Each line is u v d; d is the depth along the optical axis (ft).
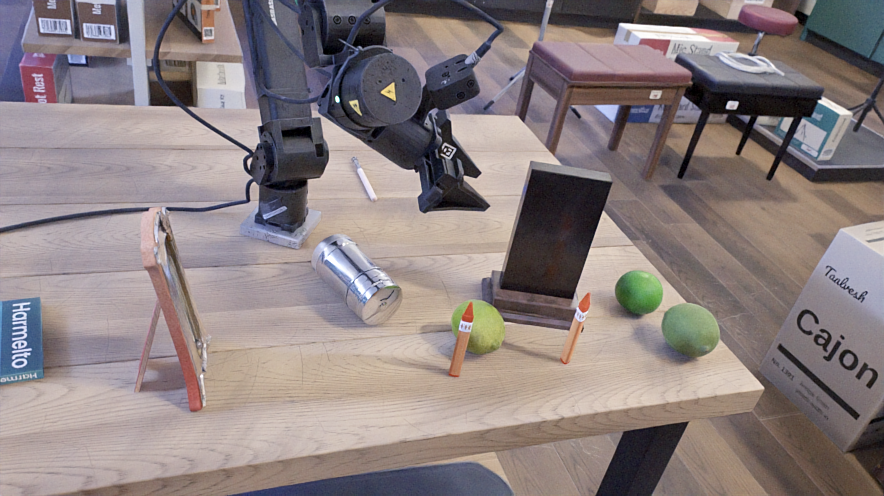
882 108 15.378
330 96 2.252
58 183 3.138
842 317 6.355
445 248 3.249
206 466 2.093
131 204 3.104
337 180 3.581
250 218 3.087
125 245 2.866
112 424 2.158
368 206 3.430
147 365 2.371
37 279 2.618
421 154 2.414
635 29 11.856
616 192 9.963
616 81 9.133
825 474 6.219
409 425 2.353
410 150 2.396
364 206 3.424
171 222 3.047
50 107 3.678
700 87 10.077
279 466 2.175
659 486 5.781
